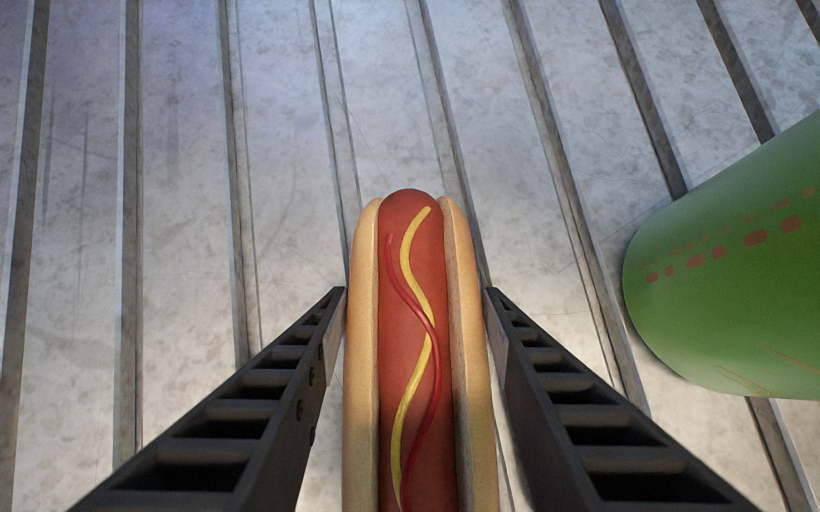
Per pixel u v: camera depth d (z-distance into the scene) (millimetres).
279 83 192
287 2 204
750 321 104
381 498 122
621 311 161
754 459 146
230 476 74
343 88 191
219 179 179
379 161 180
